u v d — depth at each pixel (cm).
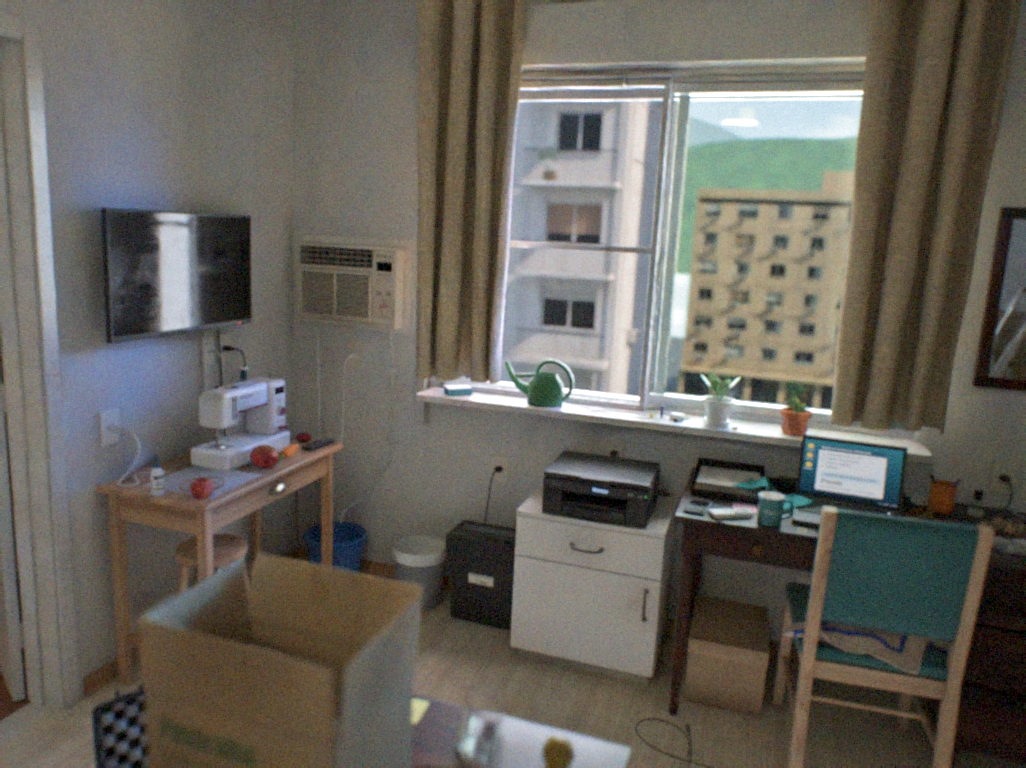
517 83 291.2
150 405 283.5
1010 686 234.3
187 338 298.1
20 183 229.1
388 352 350.4
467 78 289.7
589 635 289.7
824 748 258.9
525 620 297.3
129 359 271.8
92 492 262.5
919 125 243.5
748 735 263.9
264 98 326.9
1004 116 261.0
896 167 257.8
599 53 289.4
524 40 297.6
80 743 244.3
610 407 319.8
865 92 248.8
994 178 264.8
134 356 273.9
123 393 270.9
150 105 269.0
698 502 266.4
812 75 281.2
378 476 362.6
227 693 113.8
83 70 242.2
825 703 284.5
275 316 350.0
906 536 212.7
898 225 249.7
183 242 277.2
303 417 370.7
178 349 294.1
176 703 118.2
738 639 277.8
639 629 282.9
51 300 238.3
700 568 312.1
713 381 293.2
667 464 317.3
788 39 268.4
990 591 232.3
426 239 304.0
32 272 233.1
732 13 272.8
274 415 304.7
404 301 342.1
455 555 327.2
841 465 268.8
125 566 269.3
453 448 347.6
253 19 315.2
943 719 221.9
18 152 227.4
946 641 229.8
